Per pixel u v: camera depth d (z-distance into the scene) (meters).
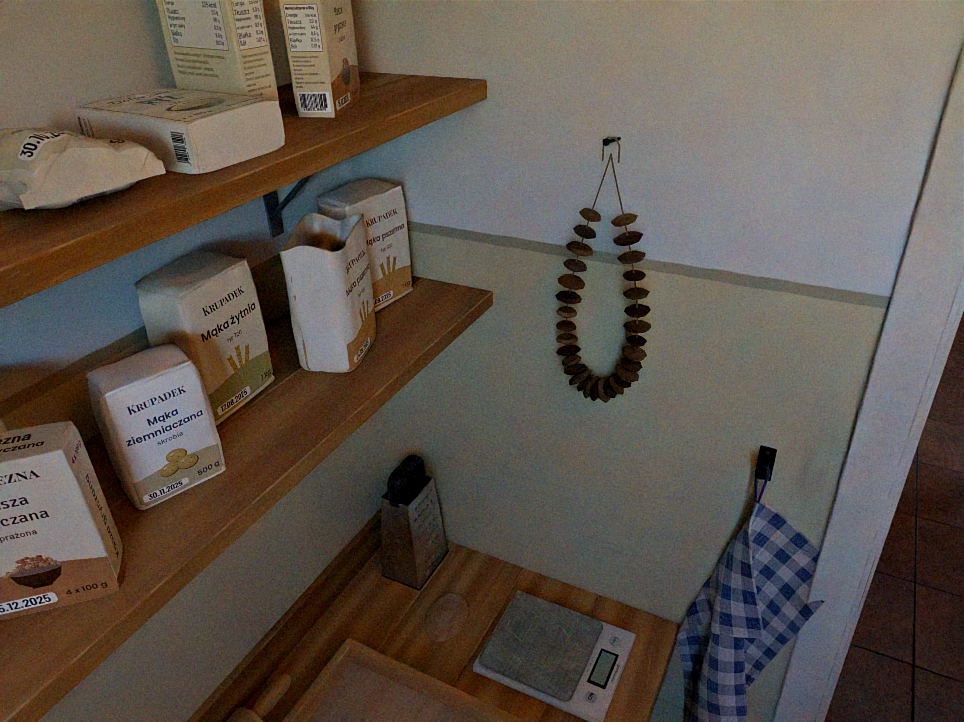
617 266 0.984
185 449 0.699
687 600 1.215
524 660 1.164
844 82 0.764
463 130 0.994
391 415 1.335
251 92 0.712
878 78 0.749
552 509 1.259
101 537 0.585
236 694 1.112
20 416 0.730
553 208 0.987
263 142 0.651
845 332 0.886
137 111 0.620
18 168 0.484
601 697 1.111
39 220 0.522
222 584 1.054
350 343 0.884
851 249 0.838
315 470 1.199
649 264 0.961
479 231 1.059
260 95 0.721
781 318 0.914
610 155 0.884
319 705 1.115
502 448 1.245
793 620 1.115
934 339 0.832
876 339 0.873
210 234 0.897
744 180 0.856
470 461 1.297
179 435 0.689
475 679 1.165
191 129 0.584
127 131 0.619
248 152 0.639
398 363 0.921
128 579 0.626
